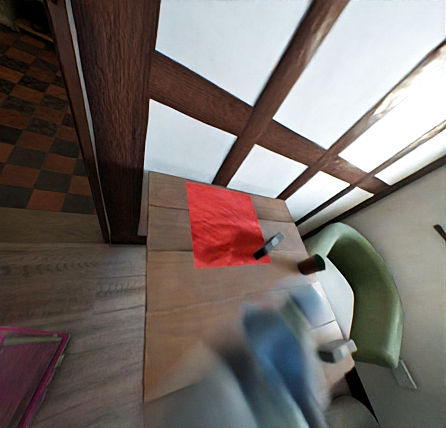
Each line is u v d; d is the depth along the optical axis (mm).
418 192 1156
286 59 428
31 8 1615
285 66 440
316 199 1125
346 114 608
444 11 414
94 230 1060
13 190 956
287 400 50
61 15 307
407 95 587
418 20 418
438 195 1079
